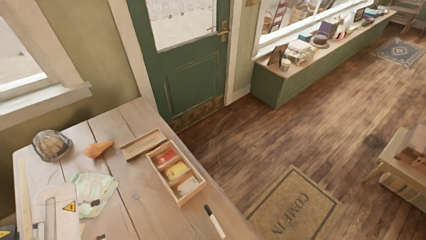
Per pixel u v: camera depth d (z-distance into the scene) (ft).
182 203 2.349
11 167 3.965
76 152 2.911
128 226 2.207
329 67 9.458
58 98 3.641
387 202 5.255
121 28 3.733
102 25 3.557
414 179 4.278
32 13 2.844
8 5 2.694
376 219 4.955
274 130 7.058
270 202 5.218
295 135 6.894
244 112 7.719
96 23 3.480
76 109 4.139
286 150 6.442
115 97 4.569
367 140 6.743
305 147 6.529
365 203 5.236
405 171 4.409
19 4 2.711
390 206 5.182
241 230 2.181
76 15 3.234
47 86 3.782
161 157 2.820
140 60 4.367
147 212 2.314
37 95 3.587
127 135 3.145
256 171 5.899
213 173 5.850
